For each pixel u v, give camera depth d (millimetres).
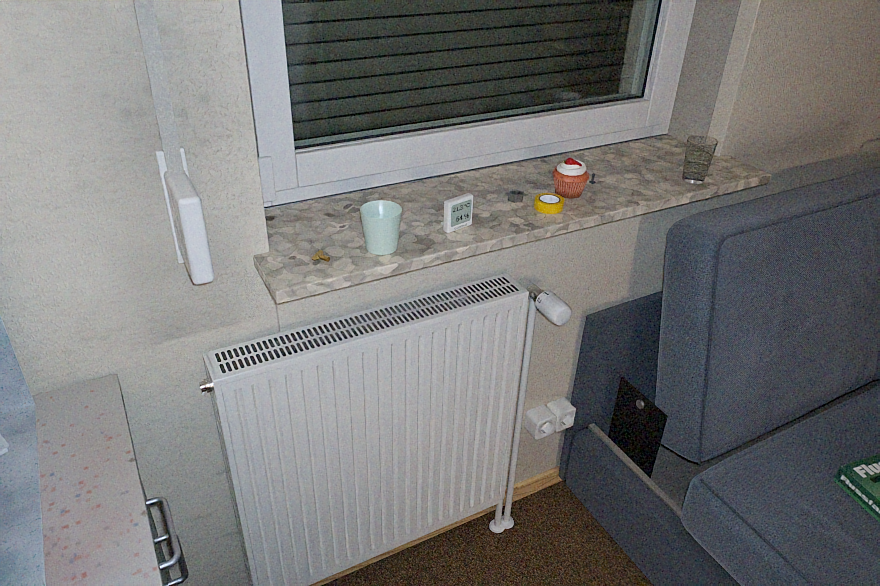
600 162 1572
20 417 1018
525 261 1486
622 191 1436
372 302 1335
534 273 1519
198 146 1024
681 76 1673
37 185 944
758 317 1499
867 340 1798
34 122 904
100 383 1097
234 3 951
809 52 1603
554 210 1328
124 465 953
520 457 1853
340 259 1155
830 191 1569
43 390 1095
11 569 804
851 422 1619
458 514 1644
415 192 1397
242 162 1069
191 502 1363
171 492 1326
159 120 947
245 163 1072
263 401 1182
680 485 1915
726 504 1404
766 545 1331
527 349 1530
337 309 1302
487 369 1430
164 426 1242
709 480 1458
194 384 1229
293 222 1266
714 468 1498
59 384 1104
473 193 1402
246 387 1149
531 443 1845
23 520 863
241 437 1198
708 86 1610
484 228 1270
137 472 943
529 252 1478
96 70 910
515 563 1755
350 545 1501
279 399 1197
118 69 922
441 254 1189
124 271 1063
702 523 1449
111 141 962
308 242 1202
